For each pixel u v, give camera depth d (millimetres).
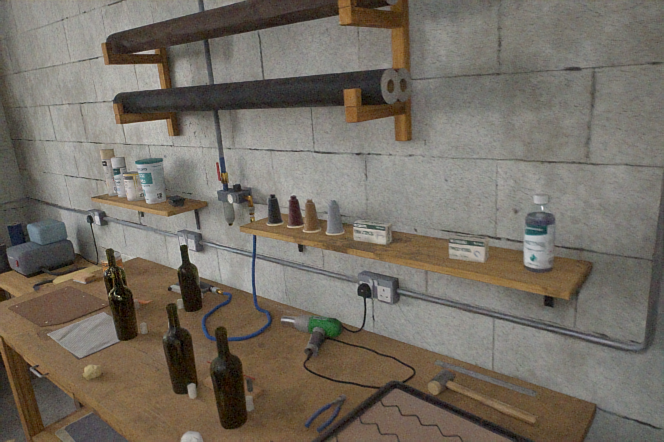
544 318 1362
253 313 1993
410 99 1441
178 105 1788
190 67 2082
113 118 2609
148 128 2415
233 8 1512
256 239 2094
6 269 3532
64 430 2399
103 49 1967
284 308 2017
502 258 1302
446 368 1457
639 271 1178
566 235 1266
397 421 1189
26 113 3355
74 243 3410
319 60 1631
